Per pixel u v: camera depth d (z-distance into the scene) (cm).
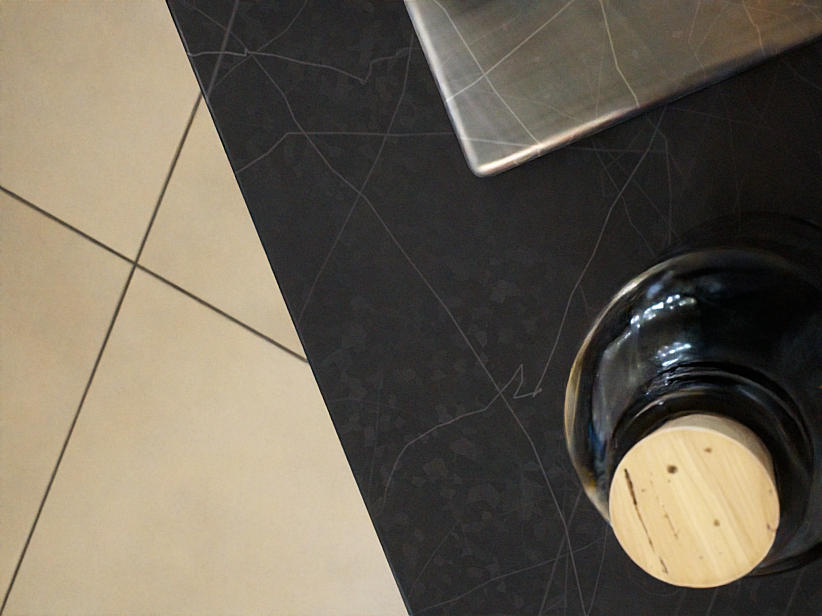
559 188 21.6
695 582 11.6
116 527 135.7
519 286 22.1
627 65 20.2
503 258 22.1
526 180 21.8
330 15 22.5
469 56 21.0
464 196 22.2
